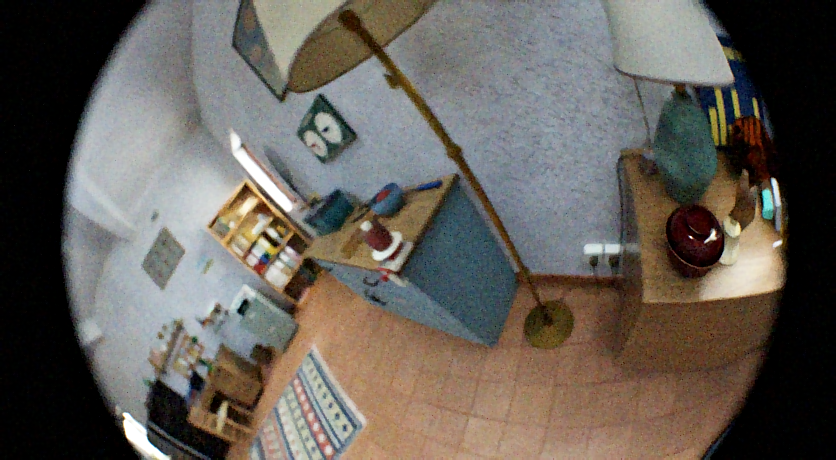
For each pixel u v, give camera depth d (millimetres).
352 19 281
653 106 292
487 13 351
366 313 1954
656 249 249
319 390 1533
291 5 164
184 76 910
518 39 377
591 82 364
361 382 1390
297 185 1604
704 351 178
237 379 1752
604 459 336
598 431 457
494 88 524
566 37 310
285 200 2718
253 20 494
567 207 712
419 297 805
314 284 3038
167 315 1530
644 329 272
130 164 790
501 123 605
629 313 358
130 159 755
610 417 468
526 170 693
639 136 378
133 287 1102
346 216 1328
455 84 567
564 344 852
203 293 2050
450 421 883
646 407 377
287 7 166
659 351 294
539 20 309
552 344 879
